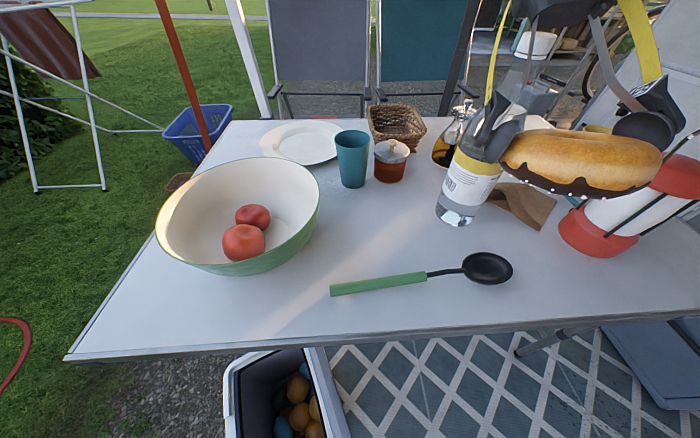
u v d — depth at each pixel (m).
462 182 0.368
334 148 0.606
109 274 1.135
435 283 0.364
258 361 0.597
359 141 0.490
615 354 0.924
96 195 1.524
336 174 0.554
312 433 0.640
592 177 0.152
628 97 0.183
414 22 1.104
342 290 0.336
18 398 0.806
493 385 0.849
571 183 0.160
